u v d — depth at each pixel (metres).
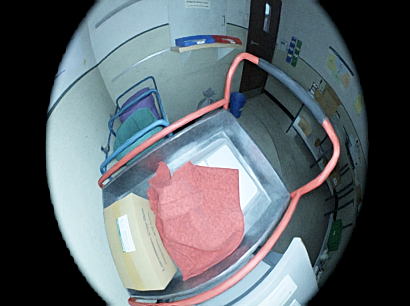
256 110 1.629
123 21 0.182
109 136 0.382
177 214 0.241
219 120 0.422
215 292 0.089
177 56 0.684
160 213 0.239
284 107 1.637
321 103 0.586
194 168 0.378
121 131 0.446
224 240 0.214
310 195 0.779
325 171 0.098
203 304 0.106
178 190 0.280
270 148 1.219
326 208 0.535
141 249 0.138
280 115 1.610
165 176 0.361
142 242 0.149
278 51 1.134
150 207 0.283
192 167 0.347
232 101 1.309
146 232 0.189
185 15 0.421
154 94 0.796
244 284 0.140
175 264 0.206
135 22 0.259
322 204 0.616
